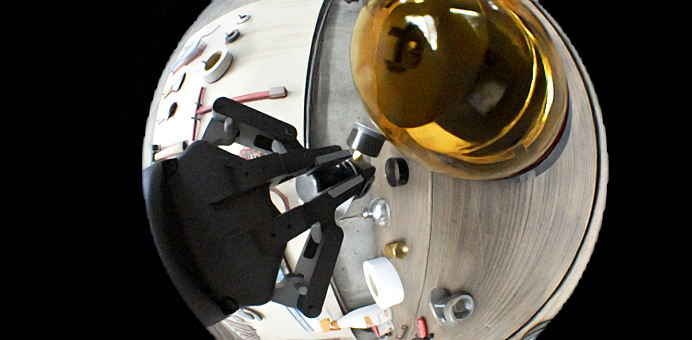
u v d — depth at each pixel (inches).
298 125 12.29
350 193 4.21
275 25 9.16
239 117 1.99
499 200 3.90
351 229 15.58
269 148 3.14
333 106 14.20
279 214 2.30
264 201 2.12
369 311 12.86
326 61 13.38
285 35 10.17
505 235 3.48
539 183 2.41
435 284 6.85
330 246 2.83
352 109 15.00
